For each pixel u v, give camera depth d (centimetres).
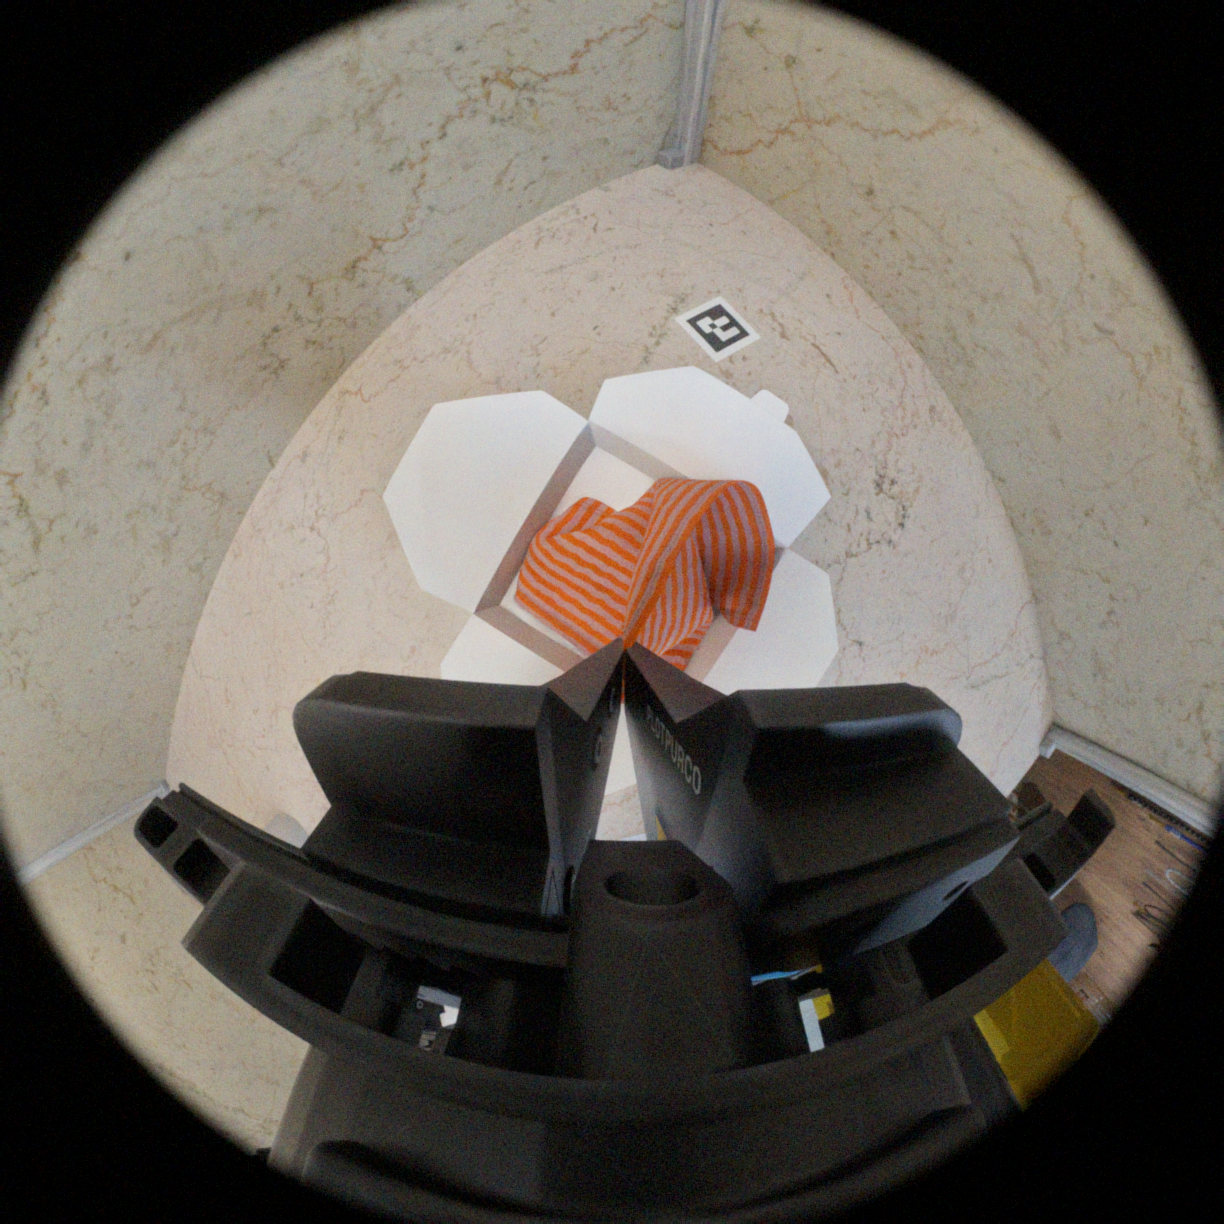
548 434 18.5
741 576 21.0
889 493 21.6
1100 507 10.0
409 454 16.0
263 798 29.0
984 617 22.3
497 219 17.6
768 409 15.0
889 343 19.6
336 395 22.3
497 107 7.5
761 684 19.1
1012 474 17.8
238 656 26.3
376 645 25.0
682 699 6.1
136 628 17.0
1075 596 15.7
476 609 21.0
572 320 21.0
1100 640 13.6
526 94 7.1
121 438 7.8
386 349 21.7
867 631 23.2
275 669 26.1
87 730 12.2
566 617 23.8
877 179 8.7
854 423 21.0
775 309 20.0
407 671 25.2
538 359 21.6
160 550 16.3
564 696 6.1
